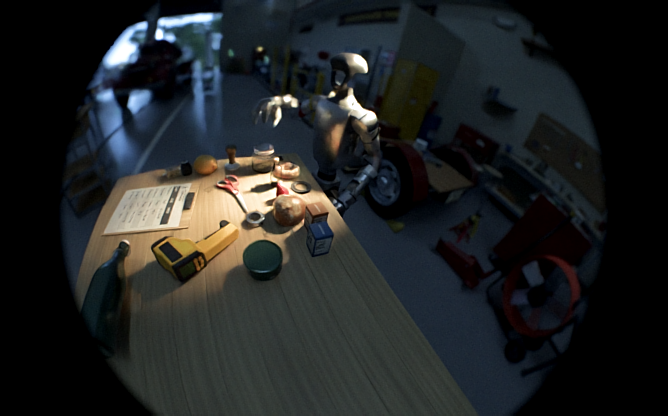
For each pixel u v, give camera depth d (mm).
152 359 212
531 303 969
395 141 1673
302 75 9625
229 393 221
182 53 5362
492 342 1092
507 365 926
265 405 222
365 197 2229
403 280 1471
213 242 400
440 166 1963
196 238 440
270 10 9005
